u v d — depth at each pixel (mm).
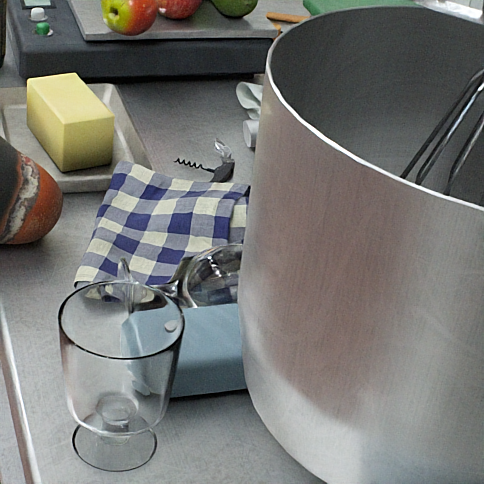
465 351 549
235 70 1399
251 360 680
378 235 539
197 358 844
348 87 766
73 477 773
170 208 1066
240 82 1424
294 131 568
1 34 1337
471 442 584
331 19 718
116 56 1330
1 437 1528
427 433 586
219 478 793
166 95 1360
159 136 1260
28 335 910
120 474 783
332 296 577
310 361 610
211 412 857
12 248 1021
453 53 776
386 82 780
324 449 639
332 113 770
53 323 929
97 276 967
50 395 848
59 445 800
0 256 1007
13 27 1359
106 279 968
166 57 1354
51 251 1025
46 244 1034
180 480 786
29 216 982
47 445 798
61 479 770
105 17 1283
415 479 613
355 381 591
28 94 1208
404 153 821
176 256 1026
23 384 855
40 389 853
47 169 1157
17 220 977
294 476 805
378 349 571
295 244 591
